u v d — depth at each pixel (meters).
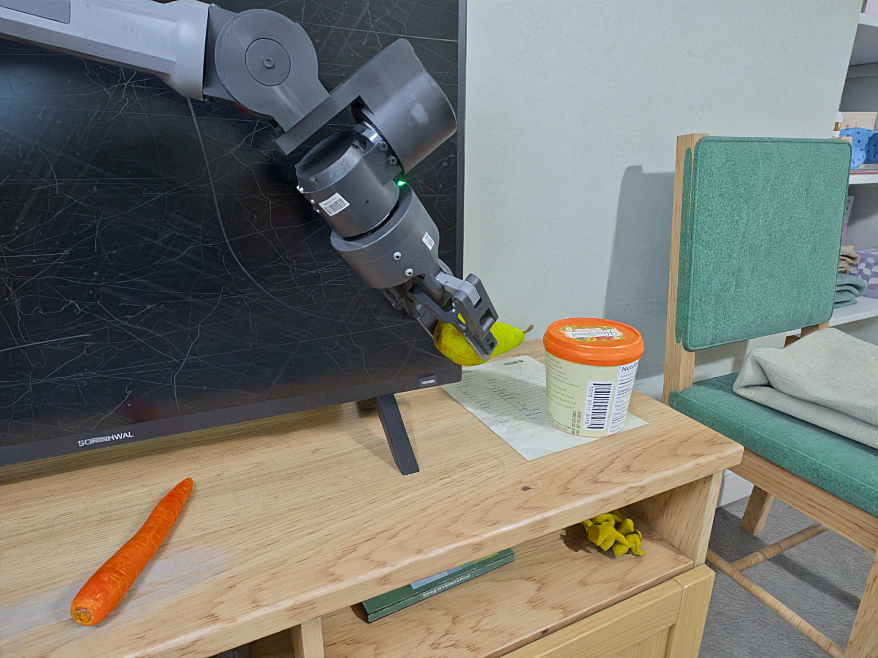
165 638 0.365
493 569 0.639
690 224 0.866
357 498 0.510
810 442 0.759
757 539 1.270
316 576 0.417
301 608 0.400
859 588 1.130
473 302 0.415
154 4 0.302
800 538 0.974
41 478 0.540
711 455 0.583
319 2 0.454
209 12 0.313
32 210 0.418
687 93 0.945
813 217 0.979
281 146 0.343
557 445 0.599
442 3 0.495
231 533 0.464
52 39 0.291
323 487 0.526
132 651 0.355
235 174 0.468
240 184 0.472
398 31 0.487
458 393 0.724
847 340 0.957
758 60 0.995
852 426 0.754
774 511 1.367
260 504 0.501
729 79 0.978
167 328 0.484
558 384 0.612
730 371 1.250
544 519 0.489
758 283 0.949
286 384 0.546
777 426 0.800
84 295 0.450
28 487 0.525
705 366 1.203
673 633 0.648
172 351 0.492
